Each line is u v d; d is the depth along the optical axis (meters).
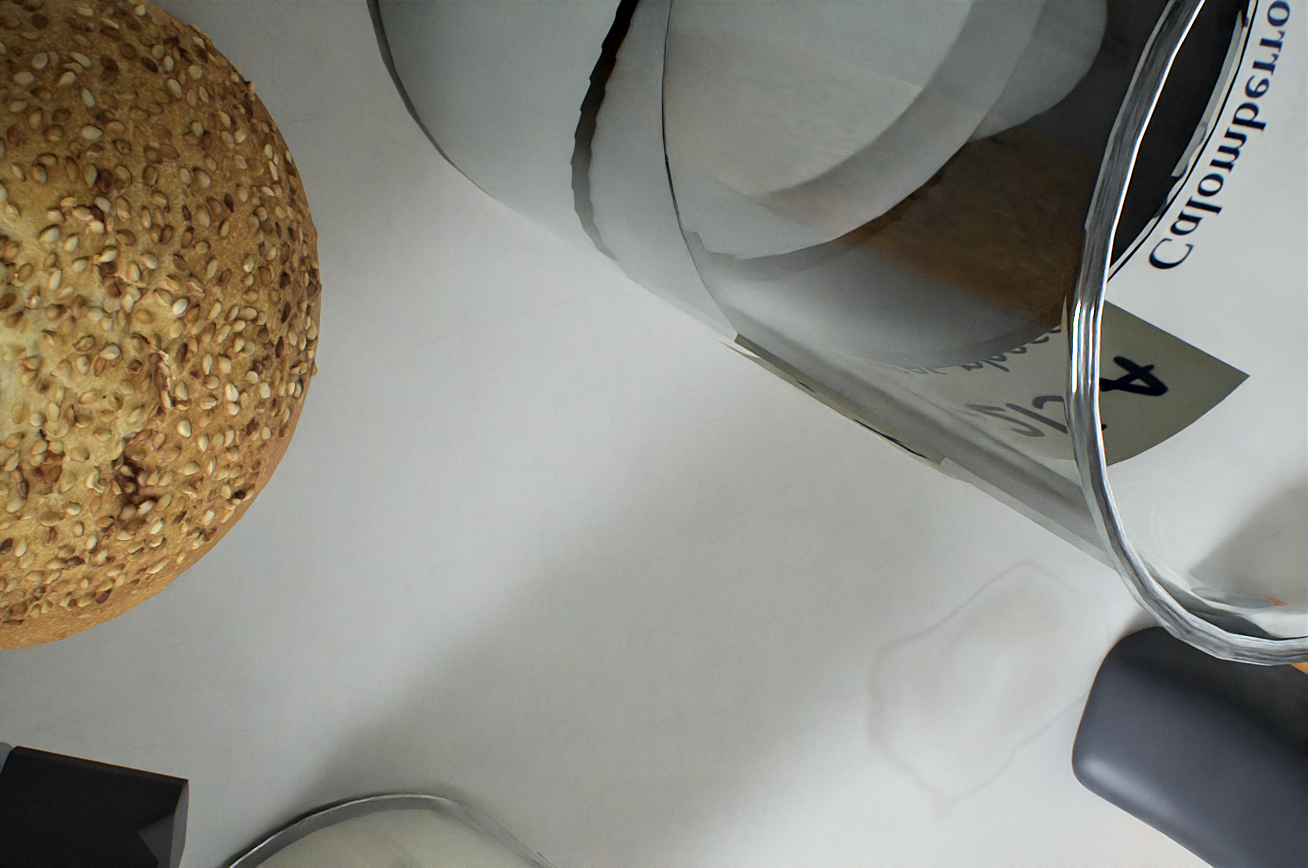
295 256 0.327
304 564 0.382
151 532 0.322
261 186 0.321
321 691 0.391
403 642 0.397
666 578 0.421
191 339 0.314
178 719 0.379
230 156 0.317
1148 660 0.482
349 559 0.386
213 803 0.388
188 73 0.315
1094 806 0.503
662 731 0.433
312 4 0.350
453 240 0.376
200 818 0.387
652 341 0.403
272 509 0.375
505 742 0.415
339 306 0.369
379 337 0.375
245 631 0.380
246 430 0.325
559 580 0.409
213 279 0.314
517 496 0.399
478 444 0.391
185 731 0.380
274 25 0.348
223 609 0.377
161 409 0.316
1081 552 0.475
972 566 0.460
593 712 0.423
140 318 0.309
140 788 0.159
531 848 0.426
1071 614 0.479
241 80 0.327
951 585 0.459
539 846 0.427
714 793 0.445
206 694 0.380
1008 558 0.465
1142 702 0.480
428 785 0.409
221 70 0.322
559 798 0.426
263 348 0.324
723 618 0.431
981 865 0.491
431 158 0.369
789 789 0.454
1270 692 0.474
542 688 0.415
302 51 0.352
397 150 0.366
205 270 0.313
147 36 0.314
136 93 0.308
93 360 0.307
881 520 0.444
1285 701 0.471
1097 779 0.487
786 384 0.421
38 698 0.364
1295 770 0.460
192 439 0.320
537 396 0.394
